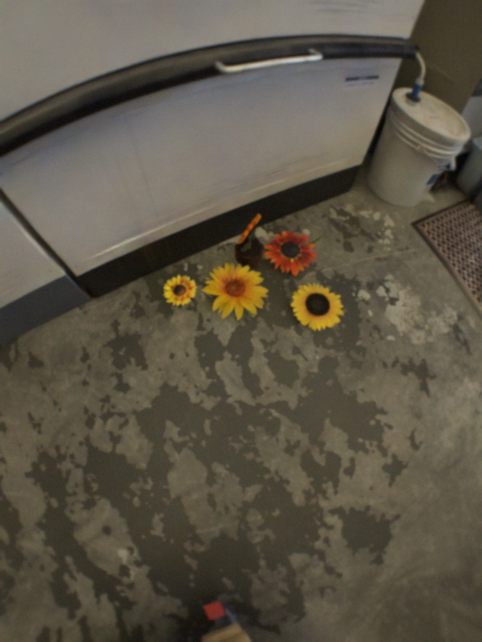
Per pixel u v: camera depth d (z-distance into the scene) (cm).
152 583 58.8
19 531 62.1
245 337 86.2
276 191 88.2
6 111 35.0
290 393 79.6
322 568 60.1
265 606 55.9
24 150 42.7
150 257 87.3
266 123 63.6
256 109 59.0
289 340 85.6
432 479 68.0
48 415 76.9
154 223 75.7
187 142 59.1
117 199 63.2
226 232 95.1
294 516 66.6
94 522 65.4
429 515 63.6
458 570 55.5
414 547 60.0
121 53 37.1
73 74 36.3
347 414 76.8
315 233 101.0
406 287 92.3
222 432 75.7
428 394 78.1
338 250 98.1
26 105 36.3
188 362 83.4
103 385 80.7
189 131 56.9
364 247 98.6
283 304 90.2
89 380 81.2
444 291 91.6
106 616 53.5
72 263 72.7
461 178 107.7
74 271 75.6
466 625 51.3
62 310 87.2
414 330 86.2
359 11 43.0
